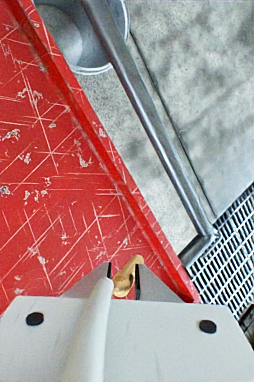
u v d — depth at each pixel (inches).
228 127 61.60
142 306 4.82
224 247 66.79
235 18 58.98
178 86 53.63
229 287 69.12
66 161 13.76
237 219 68.33
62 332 4.13
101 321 3.14
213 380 3.49
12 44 12.08
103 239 15.26
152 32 49.54
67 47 42.38
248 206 68.82
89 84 44.83
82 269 14.83
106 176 14.94
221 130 60.64
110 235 15.46
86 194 14.48
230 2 57.79
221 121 60.34
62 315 4.49
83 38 42.91
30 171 12.98
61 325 4.27
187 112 55.43
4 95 12.12
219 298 67.78
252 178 67.56
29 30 11.77
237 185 65.18
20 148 12.66
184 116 55.16
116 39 13.45
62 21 41.65
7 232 12.77
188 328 4.35
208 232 18.07
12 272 13.08
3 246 12.76
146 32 48.95
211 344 4.06
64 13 41.68
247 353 3.95
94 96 45.45
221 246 64.96
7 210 12.67
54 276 14.11
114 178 14.92
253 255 72.88
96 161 14.56
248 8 60.49
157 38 50.18
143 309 4.74
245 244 70.01
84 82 44.39
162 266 17.57
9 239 12.85
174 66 52.66
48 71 12.78
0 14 11.77
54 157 13.45
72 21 42.36
